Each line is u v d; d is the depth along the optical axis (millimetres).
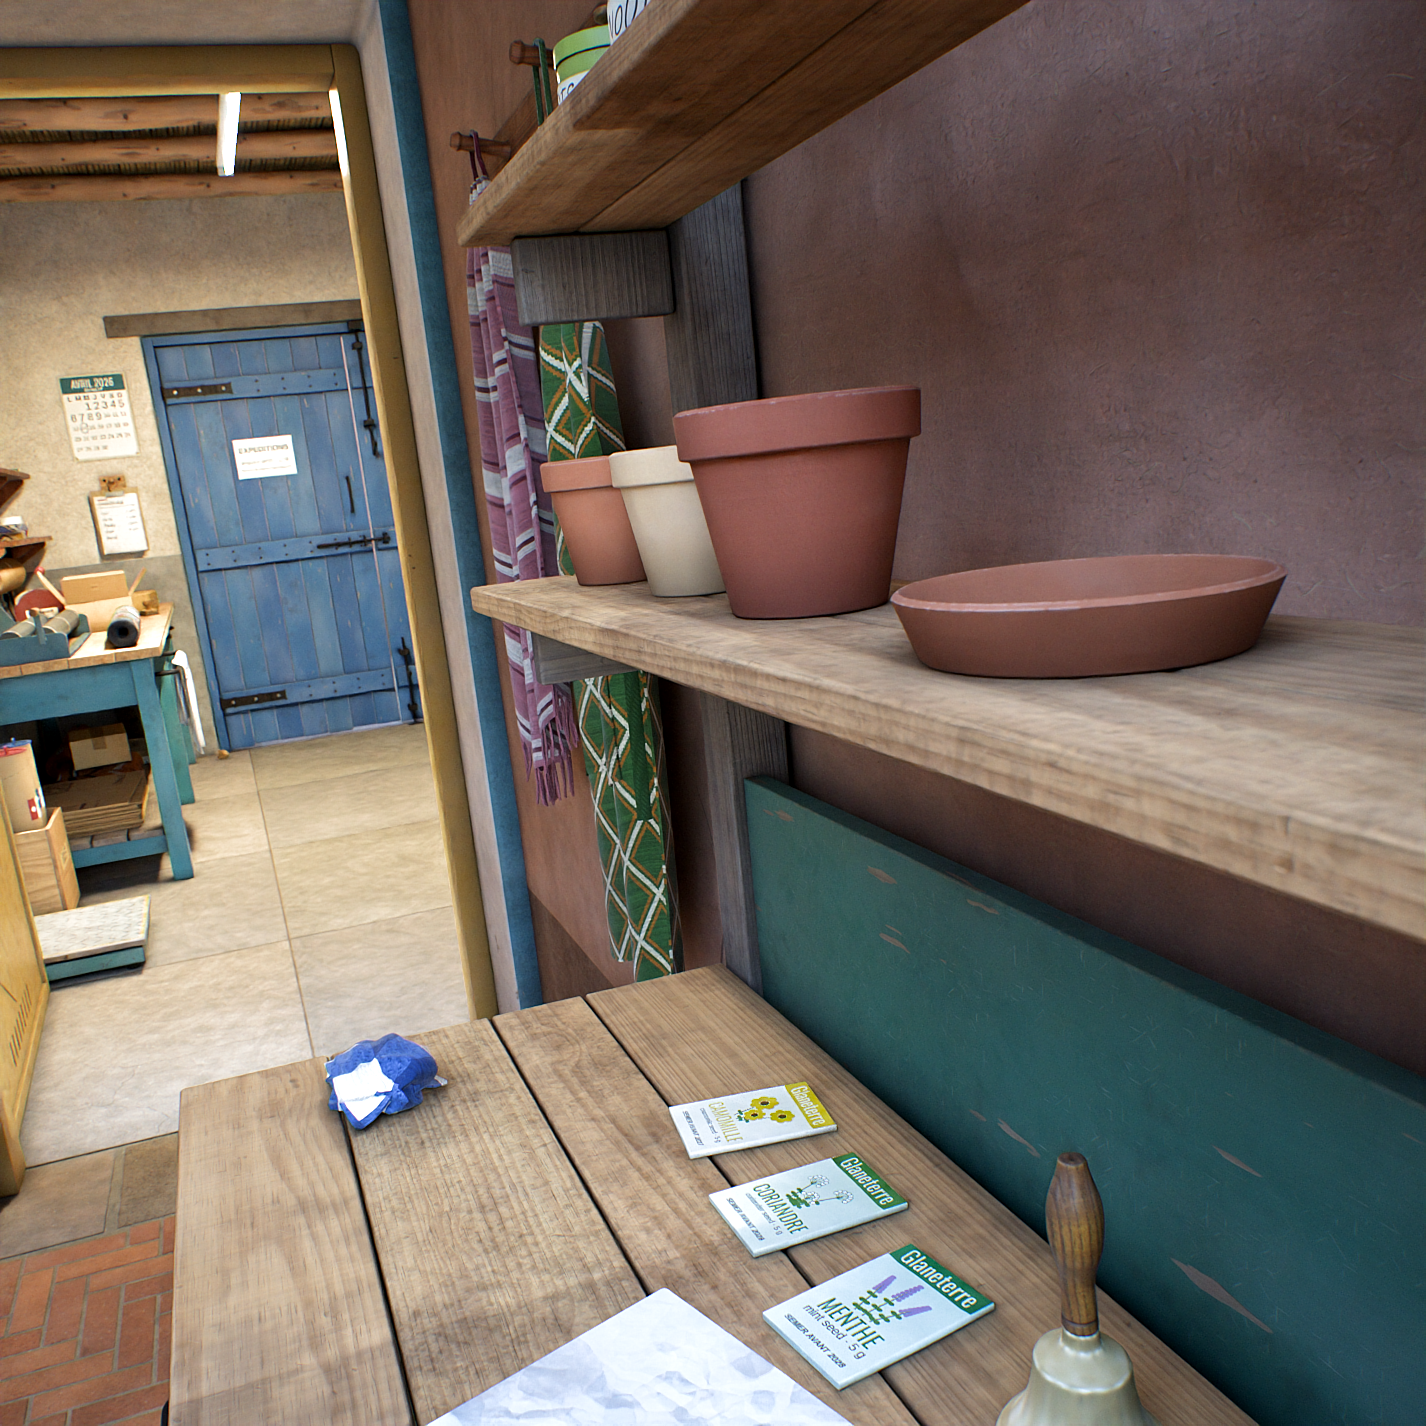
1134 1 620
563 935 2245
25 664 4261
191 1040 3176
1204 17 582
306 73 2295
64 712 4369
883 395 617
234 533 6715
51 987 3654
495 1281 788
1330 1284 574
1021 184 723
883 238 869
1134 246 648
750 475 634
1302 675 397
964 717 391
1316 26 529
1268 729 337
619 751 1401
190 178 5993
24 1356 2026
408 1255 824
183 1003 3424
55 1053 3190
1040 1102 775
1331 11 521
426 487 2460
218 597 6753
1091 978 704
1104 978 692
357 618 7002
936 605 448
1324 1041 569
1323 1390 590
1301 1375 602
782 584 652
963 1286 728
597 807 1543
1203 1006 621
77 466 6404
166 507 6571
